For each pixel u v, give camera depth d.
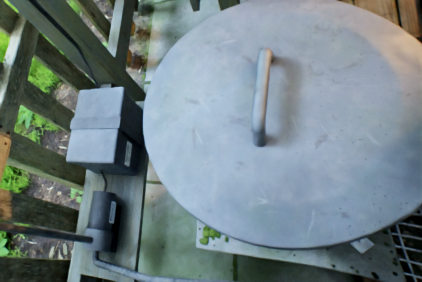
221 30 0.583
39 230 0.723
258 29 0.553
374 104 0.443
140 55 1.712
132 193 0.911
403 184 0.410
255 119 0.450
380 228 0.409
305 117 0.467
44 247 1.514
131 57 1.697
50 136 1.765
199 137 0.522
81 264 0.895
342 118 0.450
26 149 0.992
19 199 0.958
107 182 0.956
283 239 0.439
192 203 0.503
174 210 1.328
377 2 0.999
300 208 0.434
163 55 1.641
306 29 0.519
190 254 1.243
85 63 0.939
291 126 0.470
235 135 0.498
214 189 0.485
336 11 0.521
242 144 0.489
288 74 0.500
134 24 1.752
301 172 0.446
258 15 0.565
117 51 1.178
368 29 0.489
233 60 0.548
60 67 1.159
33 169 1.045
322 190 0.430
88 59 0.997
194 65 0.577
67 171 1.166
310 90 0.479
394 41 0.473
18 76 0.923
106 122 0.847
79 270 0.891
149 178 1.423
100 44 1.032
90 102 0.897
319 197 0.429
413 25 0.939
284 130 0.472
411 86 0.441
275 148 0.469
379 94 0.445
